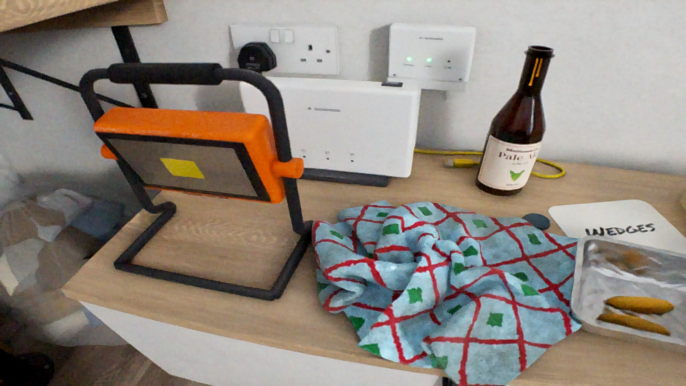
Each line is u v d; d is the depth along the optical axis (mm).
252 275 399
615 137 530
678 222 441
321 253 374
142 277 398
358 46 521
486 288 343
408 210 443
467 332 314
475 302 323
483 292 337
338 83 446
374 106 442
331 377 394
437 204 474
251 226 463
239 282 392
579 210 467
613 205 472
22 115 781
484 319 323
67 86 505
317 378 409
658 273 359
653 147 525
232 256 422
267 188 352
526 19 441
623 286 363
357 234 418
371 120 457
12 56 663
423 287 331
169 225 468
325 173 532
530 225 432
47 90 713
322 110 461
